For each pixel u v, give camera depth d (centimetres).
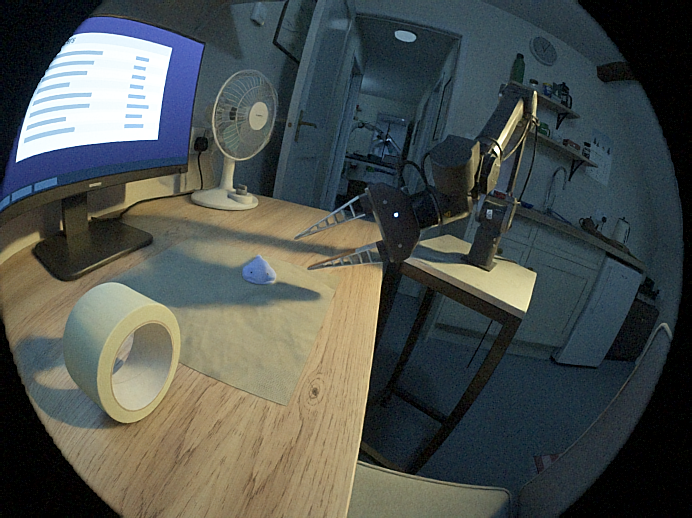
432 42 256.9
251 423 21.5
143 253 43.6
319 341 34.9
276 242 62.3
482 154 37.4
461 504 34.7
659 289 144.1
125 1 29.8
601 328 139.4
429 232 204.3
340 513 15.0
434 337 170.6
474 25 149.3
